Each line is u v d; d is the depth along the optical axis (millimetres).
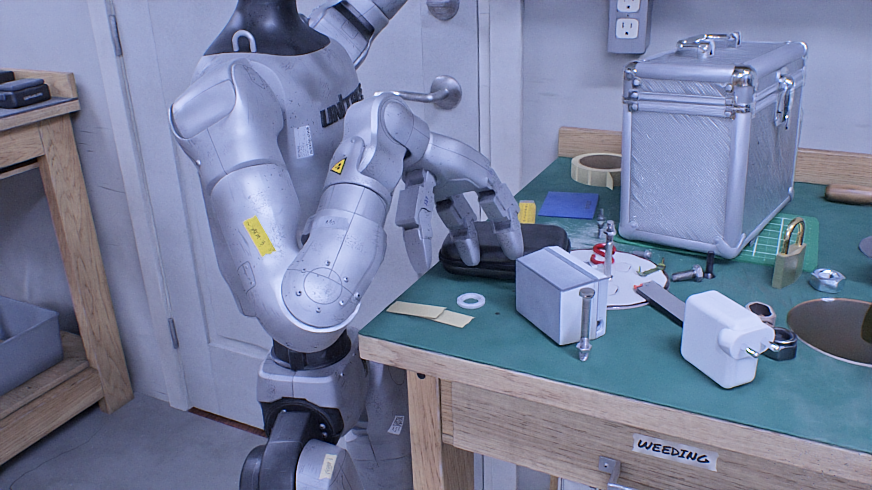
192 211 1777
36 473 1821
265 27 702
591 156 1178
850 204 1010
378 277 1581
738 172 794
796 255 780
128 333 2057
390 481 1041
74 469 1832
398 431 1003
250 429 1959
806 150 1082
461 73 1319
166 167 1746
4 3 1797
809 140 1103
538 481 1583
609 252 792
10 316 2063
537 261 719
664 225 868
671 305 742
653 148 846
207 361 1943
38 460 1867
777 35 1072
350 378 853
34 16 1765
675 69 802
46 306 2197
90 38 1706
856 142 1076
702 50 832
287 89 662
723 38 917
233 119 585
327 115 706
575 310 677
